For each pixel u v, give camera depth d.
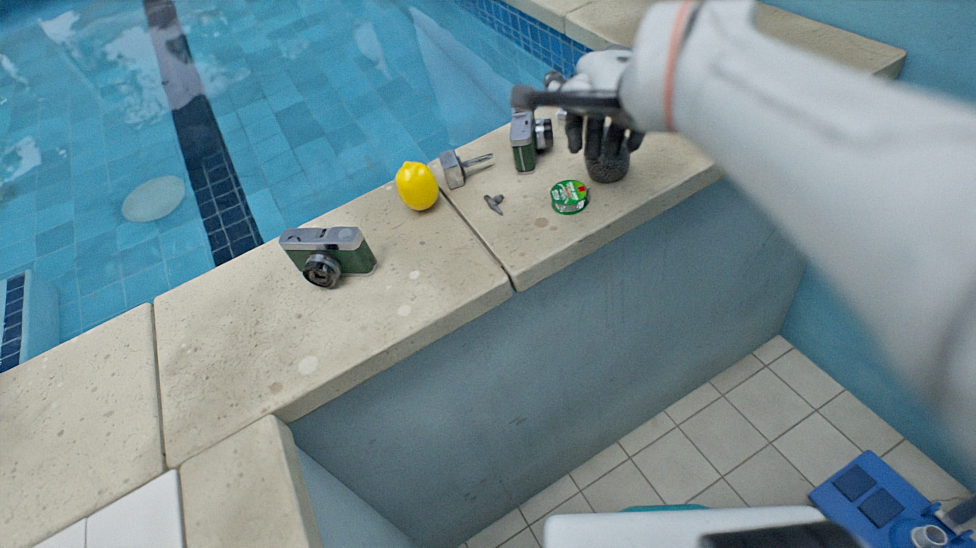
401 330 0.634
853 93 0.195
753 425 1.290
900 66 0.810
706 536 0.371
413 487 0.941
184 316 0.724
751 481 1.210
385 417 0.762
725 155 0.242
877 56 0.801
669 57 0.323
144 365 0.679
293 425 0.672
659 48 0.326
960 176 0.131
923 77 0.802
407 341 0.639
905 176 0.142
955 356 0.116
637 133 0.611
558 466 1.236
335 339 0.645
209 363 0.659
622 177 0.731
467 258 0.691
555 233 0.690
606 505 1.237
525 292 0.739
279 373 0.627
